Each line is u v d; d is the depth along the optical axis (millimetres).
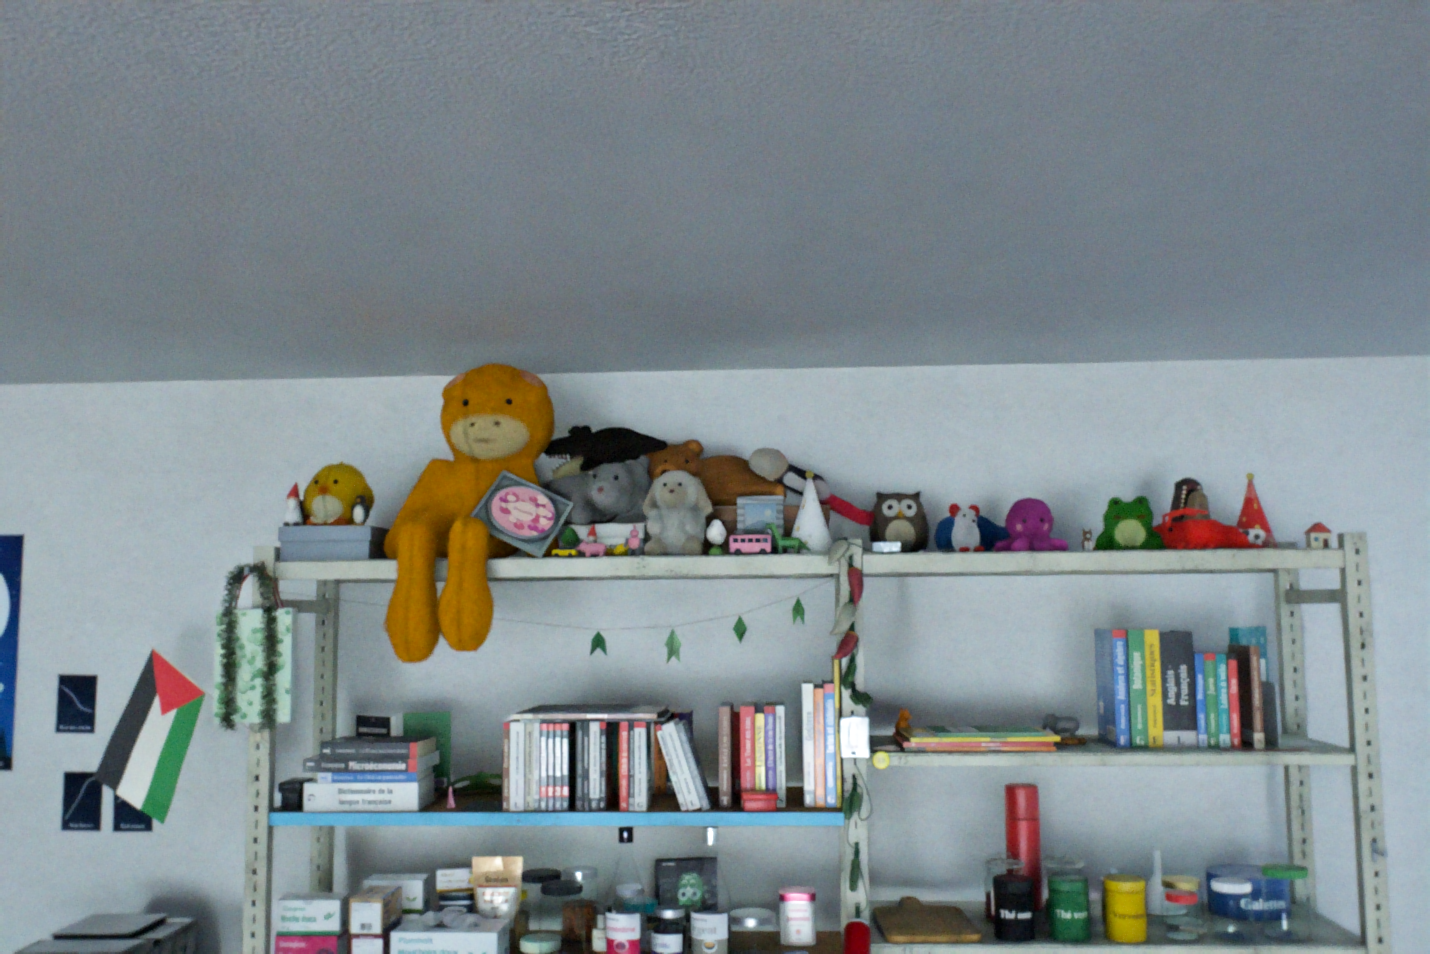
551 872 2854
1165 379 3269
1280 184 1899
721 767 2734
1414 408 3226
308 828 3284
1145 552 2651
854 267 2340
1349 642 2611
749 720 2742
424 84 1509
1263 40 1412
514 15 1336
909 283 2460
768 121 1634
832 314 2714
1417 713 3153
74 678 3357
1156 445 3254
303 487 3374
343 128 1644
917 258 2284
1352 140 1721
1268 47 1430
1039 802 3185
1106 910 2637
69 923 3296
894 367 3313
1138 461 3253
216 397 3412
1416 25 1379
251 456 3390
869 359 3212
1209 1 1320
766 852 3211
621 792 2691
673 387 3342
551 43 1403
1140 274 2410
